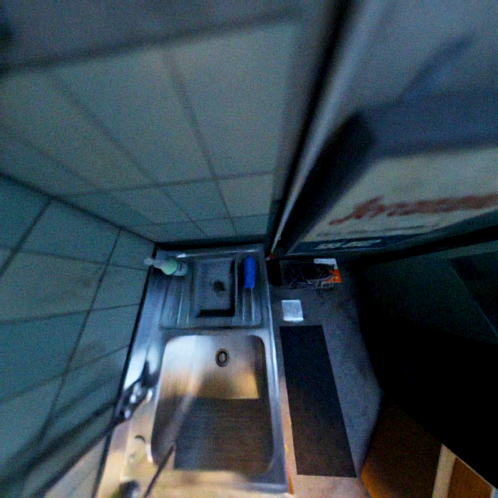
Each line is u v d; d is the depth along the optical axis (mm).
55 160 202
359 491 809
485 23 112
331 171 216
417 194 225
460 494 744
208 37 110
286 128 179
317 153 215
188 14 102
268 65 125
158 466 358
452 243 818
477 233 652
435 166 171
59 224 282
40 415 242
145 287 491
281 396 1004
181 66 123
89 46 113
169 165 219
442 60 128
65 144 181
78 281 306
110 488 331
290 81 137
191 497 343
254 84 137
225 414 491
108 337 359
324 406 959
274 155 211
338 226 336
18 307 227
